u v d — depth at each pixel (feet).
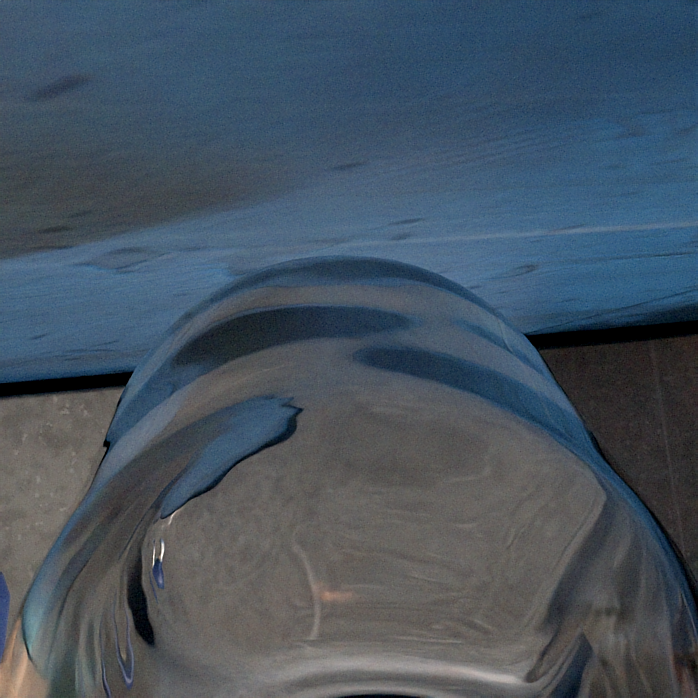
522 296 0.955
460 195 0.613
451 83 0.447
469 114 0.486
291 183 0.551
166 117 0.443
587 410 1.203
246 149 0.493
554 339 1.257
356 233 0.665
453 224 0.675
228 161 0.505
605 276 0.914
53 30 0.357
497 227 0.697
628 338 1.227
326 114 0.463
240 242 0.650
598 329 1.223
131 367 1.054
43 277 0.670
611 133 0.539
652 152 0.580
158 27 0.364
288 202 0.582
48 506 1.035
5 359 0.925
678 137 0.560
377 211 0.623
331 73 0.421
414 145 0.518
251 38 0.382
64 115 0.427
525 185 0.611
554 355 1.196
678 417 1.234
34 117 0.425
